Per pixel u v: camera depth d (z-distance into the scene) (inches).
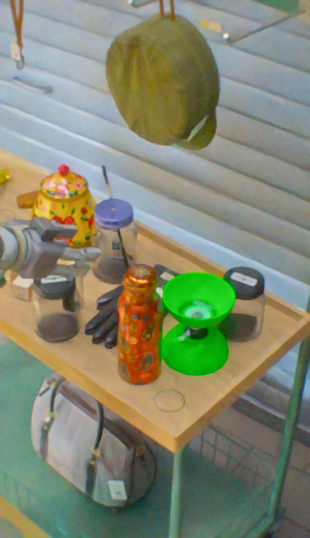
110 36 82.47
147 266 55.88
